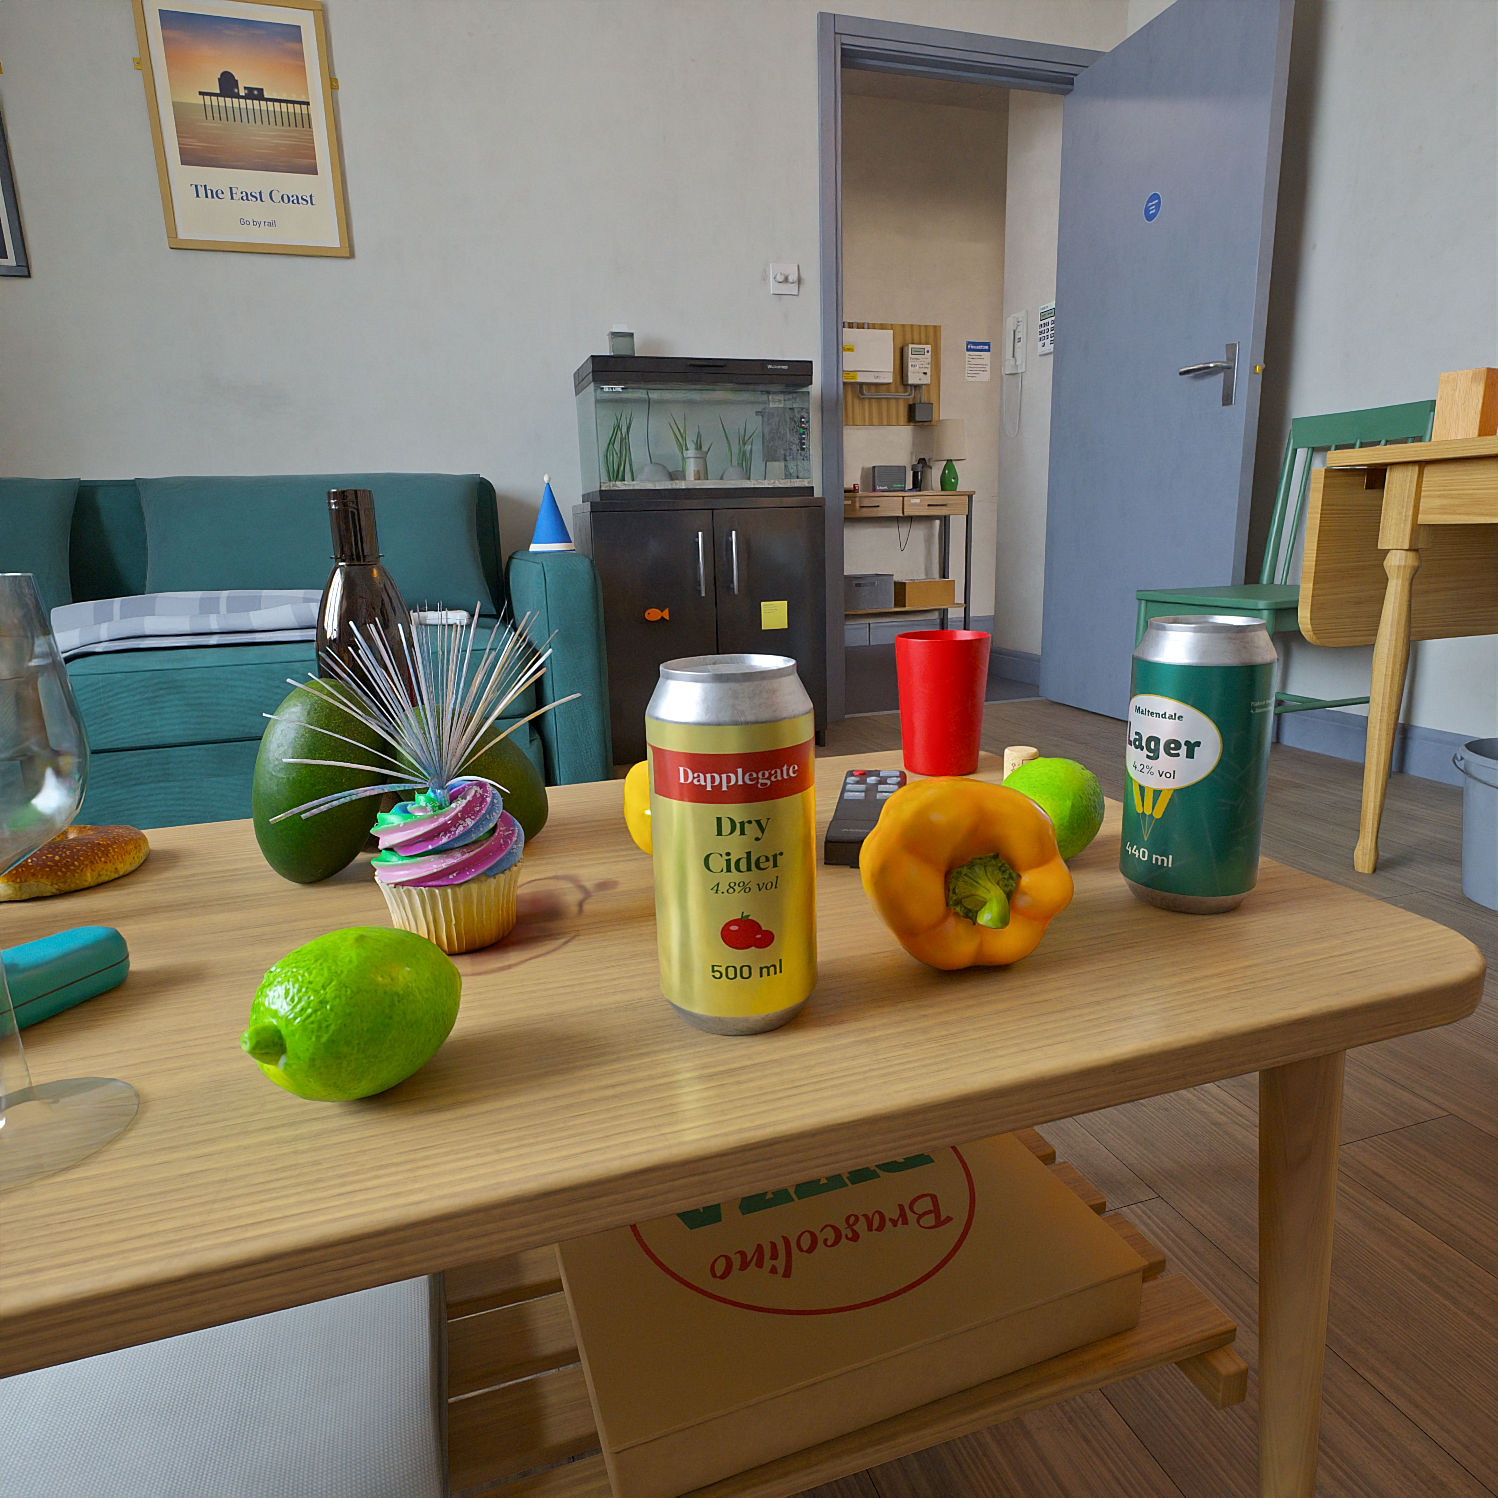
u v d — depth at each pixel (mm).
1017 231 3708
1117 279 2931
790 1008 387
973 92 4715
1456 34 2138
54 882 560
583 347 2763
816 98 2819
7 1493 453
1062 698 3404
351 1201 297
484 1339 558
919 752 776
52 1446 479
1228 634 460
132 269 2399
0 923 528
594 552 2538
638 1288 537
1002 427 3929
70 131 2306
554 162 2641
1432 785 2293
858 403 5018
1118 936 470
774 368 2598
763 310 2898
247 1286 280
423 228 2576
